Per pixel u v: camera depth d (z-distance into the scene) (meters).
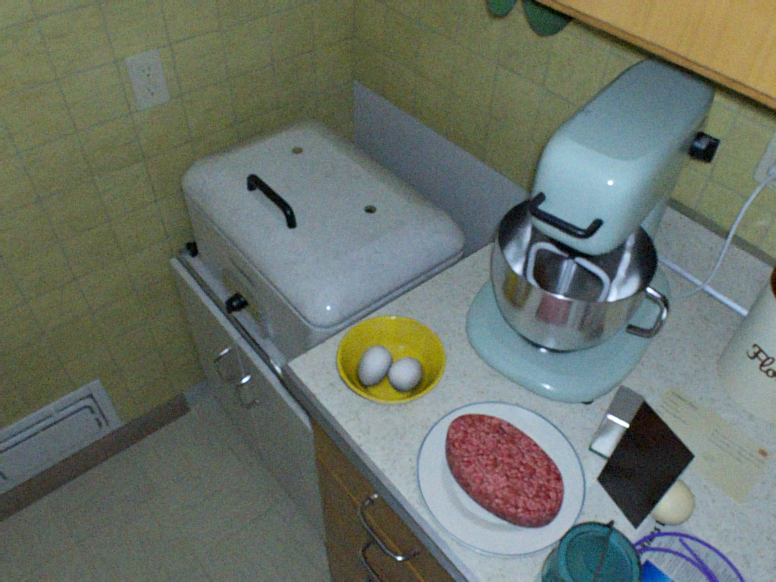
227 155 1.282
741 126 0.865
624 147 0.662
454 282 1.007
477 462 0.735
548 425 0.807
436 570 0.811
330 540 1.243
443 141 1.402
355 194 1.200
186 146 1.367
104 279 1.428
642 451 0.678
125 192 1.334
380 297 1.097
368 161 1.290
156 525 1.647
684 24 0.526
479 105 1.257
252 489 1.726
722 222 0.956
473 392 0.863
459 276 1.016
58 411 1.576
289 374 0.876
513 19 1.092
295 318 1.100
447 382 0.874
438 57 1.286
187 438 1.828
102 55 1.137
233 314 1.367
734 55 0.505
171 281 1.563
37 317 1.368
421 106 1.402
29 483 1.632
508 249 0.886
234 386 1.550
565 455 0.780
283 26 1.348
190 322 1.622
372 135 1.614
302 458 1.334
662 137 0.677
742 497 0.762
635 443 0.685
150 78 1.218
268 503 1.699
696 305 0.985
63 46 1.083
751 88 0.508
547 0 0.645
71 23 1.070
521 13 1.073
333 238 1.114
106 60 1.147
